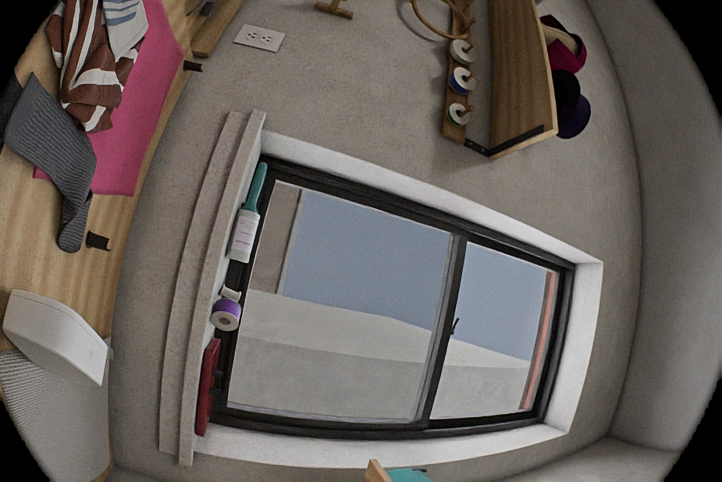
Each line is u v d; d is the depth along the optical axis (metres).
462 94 0.753
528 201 0.842
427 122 0.741
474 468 0.726
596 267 1.018
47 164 0.192
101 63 0.201
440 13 0.808
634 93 1.226
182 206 0.547
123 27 0.214
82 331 0.197
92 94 0.208
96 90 0.219
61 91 0.164
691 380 0.633
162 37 0.347
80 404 0.312
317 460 0.620
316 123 0.647
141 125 0.412
